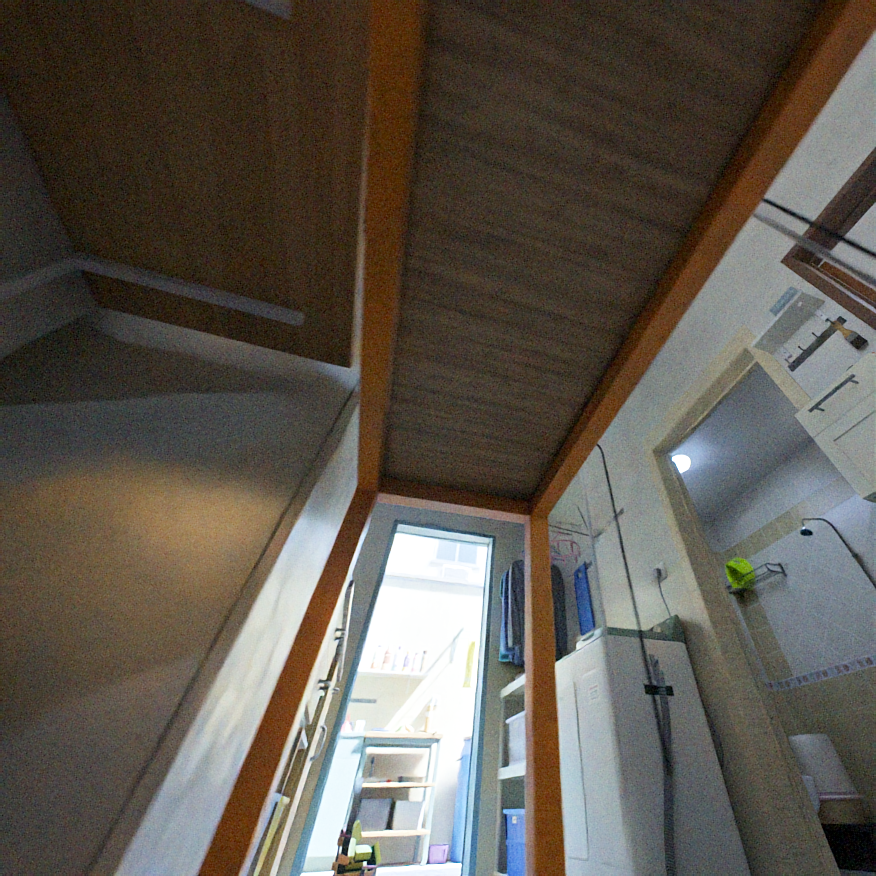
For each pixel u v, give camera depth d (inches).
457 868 113.57
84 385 20.79
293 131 17.32
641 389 108.67
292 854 74.87
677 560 77.05
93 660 13.62
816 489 142.01
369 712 154.59
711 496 173.00
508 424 23.98
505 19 11.67
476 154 14.06
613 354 20.40
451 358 20.40
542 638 22.58
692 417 87.63
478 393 22.15
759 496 164.37
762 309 72.99
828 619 127.03
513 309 18.46
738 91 12.94
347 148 17.79
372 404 20.64
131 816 11.62
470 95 12.90
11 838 10.67
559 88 12.81
